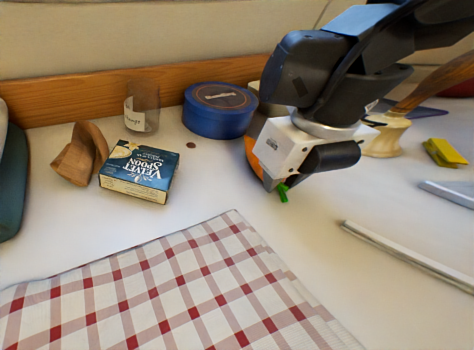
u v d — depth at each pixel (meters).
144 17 0.472
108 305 0.257
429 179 0.431
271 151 0.319
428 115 0.576
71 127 0.518
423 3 0.214
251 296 0.269
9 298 0.247
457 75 0.413
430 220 0.372
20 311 0.235
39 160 0.435
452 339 0.279
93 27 0.452
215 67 0.576
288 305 0.263
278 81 0.259
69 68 0.481
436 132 0.531
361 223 0.356
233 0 0.517
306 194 0.393
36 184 0.391
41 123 0.508
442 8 0.221
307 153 0.300
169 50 0.531
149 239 0.323
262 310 0.259
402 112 0.449
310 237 0.334
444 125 0.548
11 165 0.361
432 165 0.457
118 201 0.369
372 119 0.466
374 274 0.306
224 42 0.568
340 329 0.257
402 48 0.241
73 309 0.248
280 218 0.356
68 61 0.472
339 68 0.240
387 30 0.232
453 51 0.677
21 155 0.392
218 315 0.254
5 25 0.406
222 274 0.286
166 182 0.356
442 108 0.598
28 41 0.430
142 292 0.267
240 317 0.253
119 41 0.483
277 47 0.275
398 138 0.466
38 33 0.428
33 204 0.361
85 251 0.308
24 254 0.303
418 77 0.705
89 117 0.538
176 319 0.249
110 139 0.490
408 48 0.242
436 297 0.301
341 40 0.240
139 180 0.356
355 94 0.260
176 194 0.383
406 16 0.227
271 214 0.360
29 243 0.314
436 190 0.405
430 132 0.531
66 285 0.260
